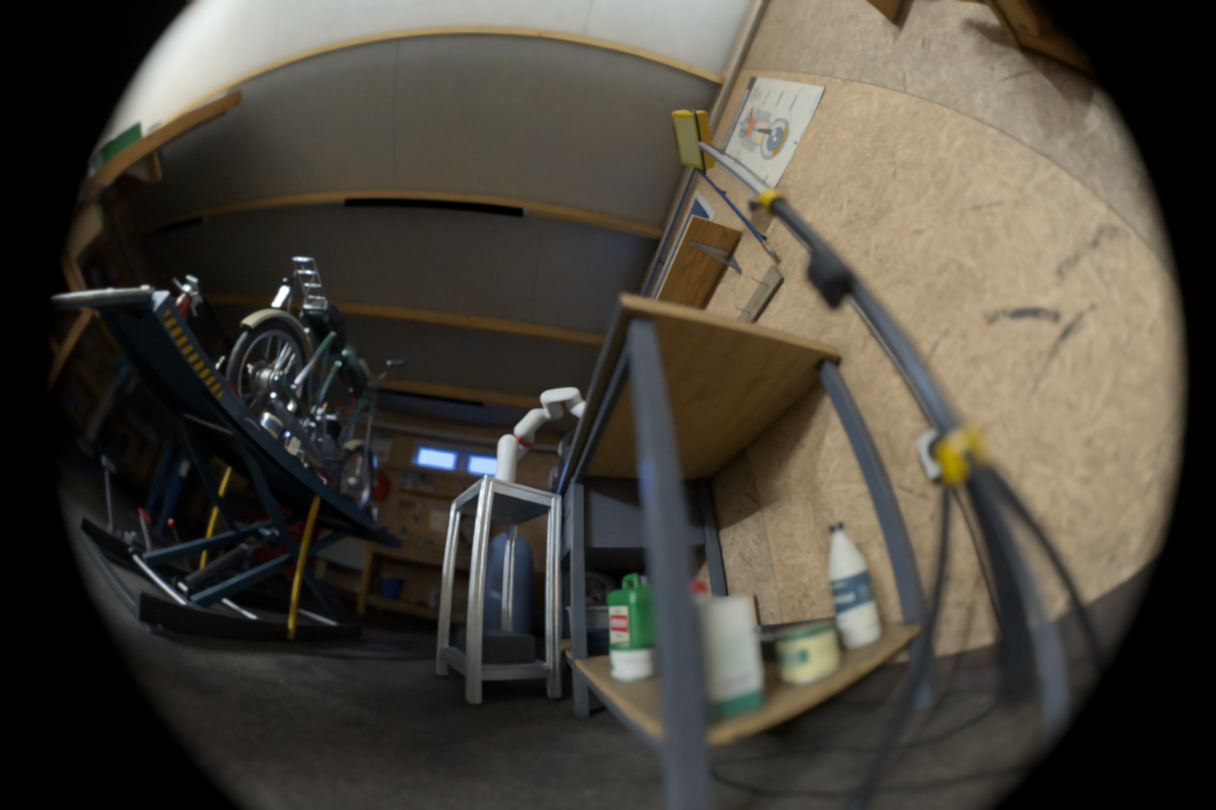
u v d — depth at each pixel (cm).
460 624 274.0
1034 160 15.9
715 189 139.1
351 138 143.9
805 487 78.9
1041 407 22.7
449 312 284.1
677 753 19.4
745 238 122.2
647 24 117.8
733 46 125.2
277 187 148.0
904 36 31.8
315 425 120.3
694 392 80.9
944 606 31.6
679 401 83.7
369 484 192.9
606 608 115.1
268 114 97.7
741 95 122.2
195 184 96.5
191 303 36.5
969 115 26.5
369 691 49.8
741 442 105.1
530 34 111.4
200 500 195.4
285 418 90.4
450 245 230.7
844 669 28.5
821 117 73.5
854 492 62.5
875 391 61.3
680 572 33.5
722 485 120.0
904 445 51.7
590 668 62.3
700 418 90.9
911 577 38.1
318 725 21.5
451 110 149.7
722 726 22.4
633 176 201.2
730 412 89.5
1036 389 23.9
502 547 255.9
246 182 129.6
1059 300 18.5
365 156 158.2
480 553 94.4
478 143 171.7
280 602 92.5
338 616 101.7
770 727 41.9
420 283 254.7
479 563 92.2
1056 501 16.7
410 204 178.9
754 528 96.4
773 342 67.8
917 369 24.5
